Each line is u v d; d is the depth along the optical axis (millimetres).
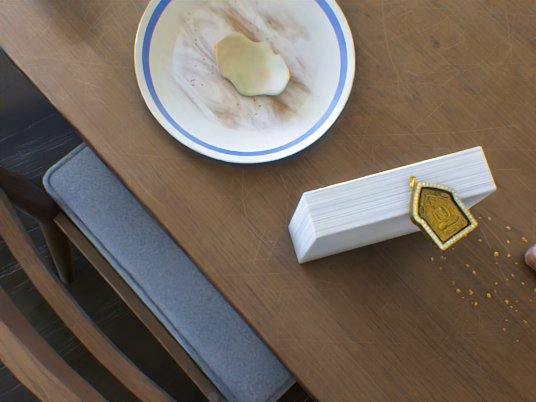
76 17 701
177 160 676
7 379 1342
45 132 1450
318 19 705
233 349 922
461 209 545
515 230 681
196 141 665
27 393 1338
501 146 698
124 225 948
